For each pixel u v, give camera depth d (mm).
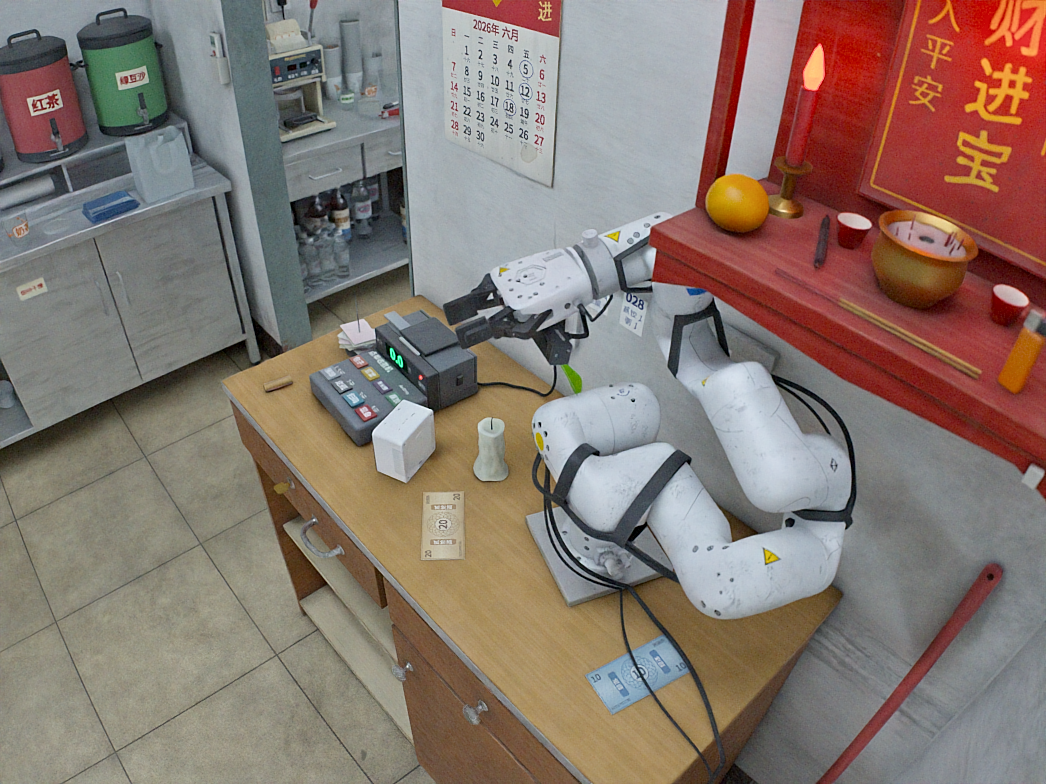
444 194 1505
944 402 612
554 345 893
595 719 951
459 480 1288
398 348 1416
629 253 870
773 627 1064
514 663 1016
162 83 2607
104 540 2189
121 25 2176
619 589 1081
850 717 1216
